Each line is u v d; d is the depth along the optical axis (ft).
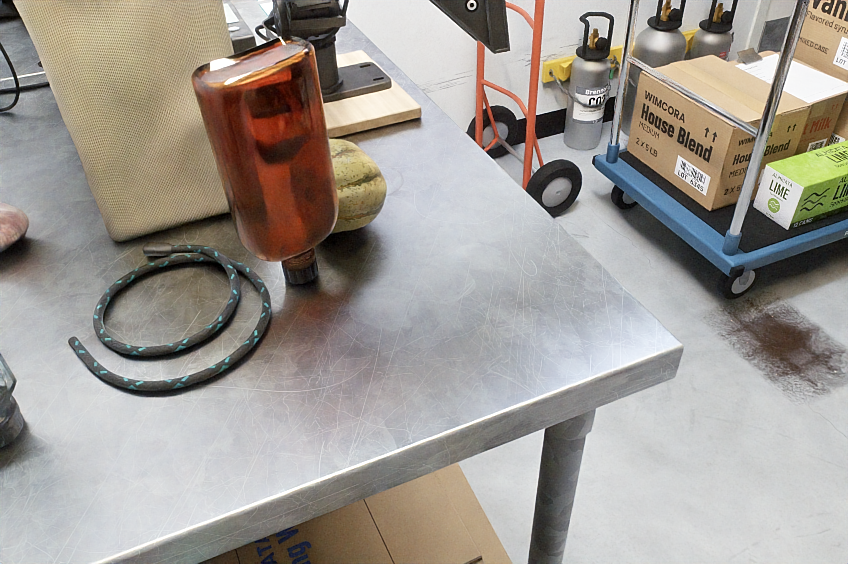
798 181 5.887
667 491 4.893
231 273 2.119
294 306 2.044
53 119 3.016
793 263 6.758
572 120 8.343
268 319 1.983
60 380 1.848
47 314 2.050
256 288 2.112
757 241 6.005
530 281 2.099
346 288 2.100
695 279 6.620
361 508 3.903
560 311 1.994
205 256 2.201
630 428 5.316
